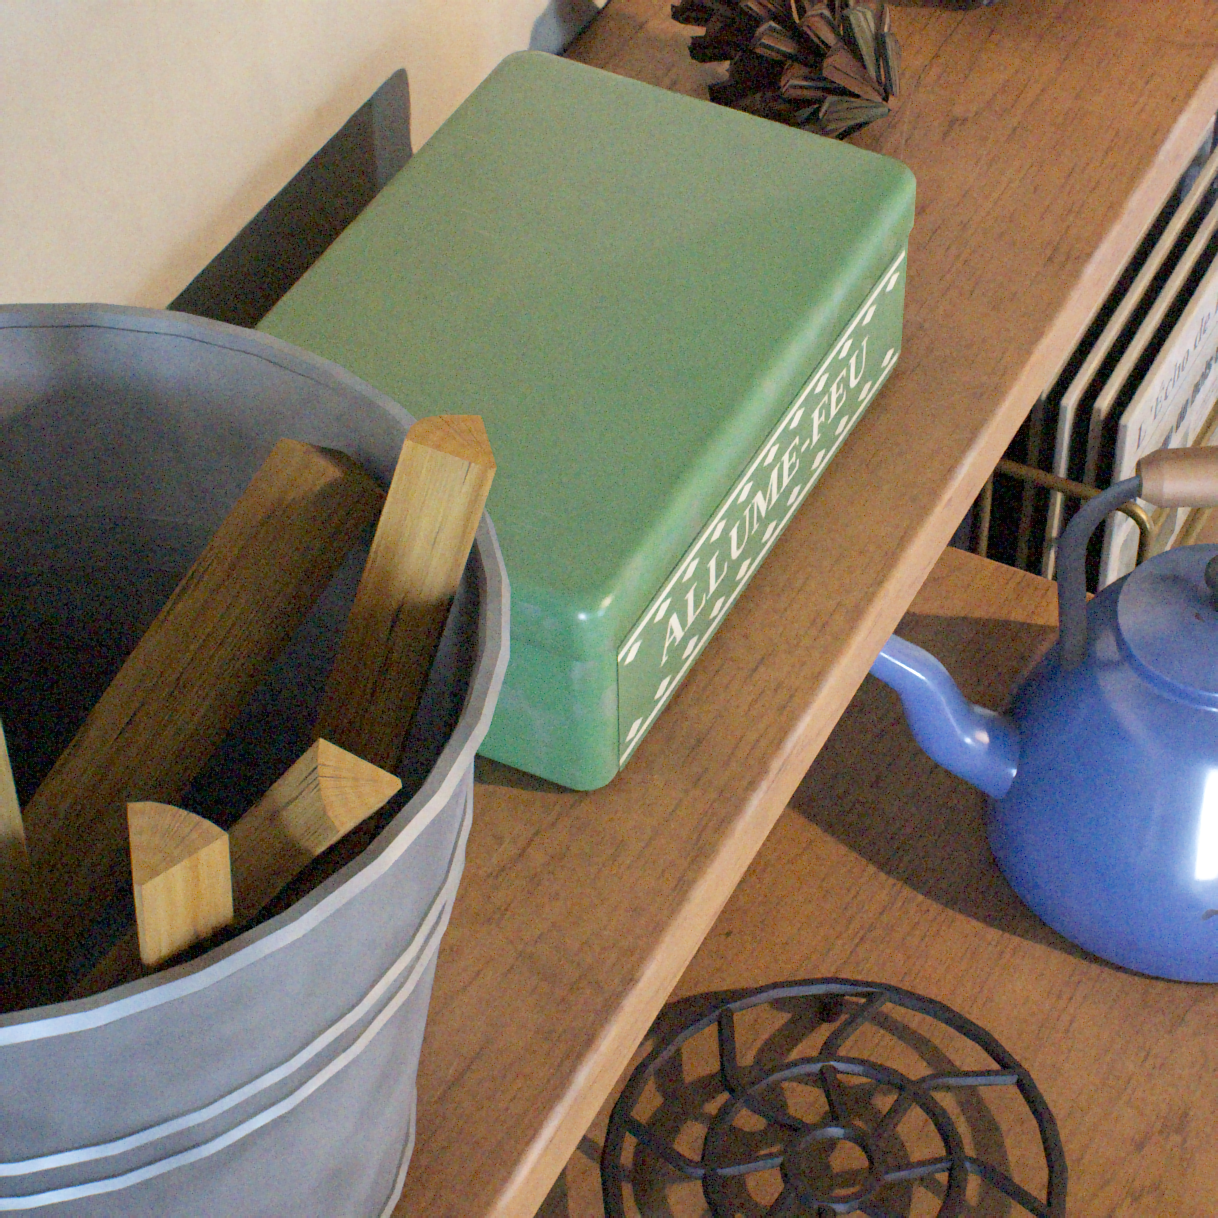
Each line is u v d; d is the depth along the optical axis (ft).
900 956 4.465
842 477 2.927
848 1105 4.278
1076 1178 4.204
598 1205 4.153
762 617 2.790
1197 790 4.290
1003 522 5.751
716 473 2.619
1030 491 5.526
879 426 2.981
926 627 4.943
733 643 2.766
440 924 2.084
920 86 3.383
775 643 2.767
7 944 1.943
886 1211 4.081
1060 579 4.281
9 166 2.502
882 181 2.879
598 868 2.575
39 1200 1.928
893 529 2.878
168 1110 1.907
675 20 3.341
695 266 2.781
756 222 2.829
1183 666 4.285
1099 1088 4.310
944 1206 4.087
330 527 2.140
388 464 2.162
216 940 1.835
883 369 2.995
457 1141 2.380
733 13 3.271
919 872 4.578
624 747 2.628
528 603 2.488
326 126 2.970
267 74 2.836
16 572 2.323
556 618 2.484
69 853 2.198
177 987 1.787
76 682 2.388
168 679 2.164
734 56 3.225
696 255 2.793
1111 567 5.538
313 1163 2.090
